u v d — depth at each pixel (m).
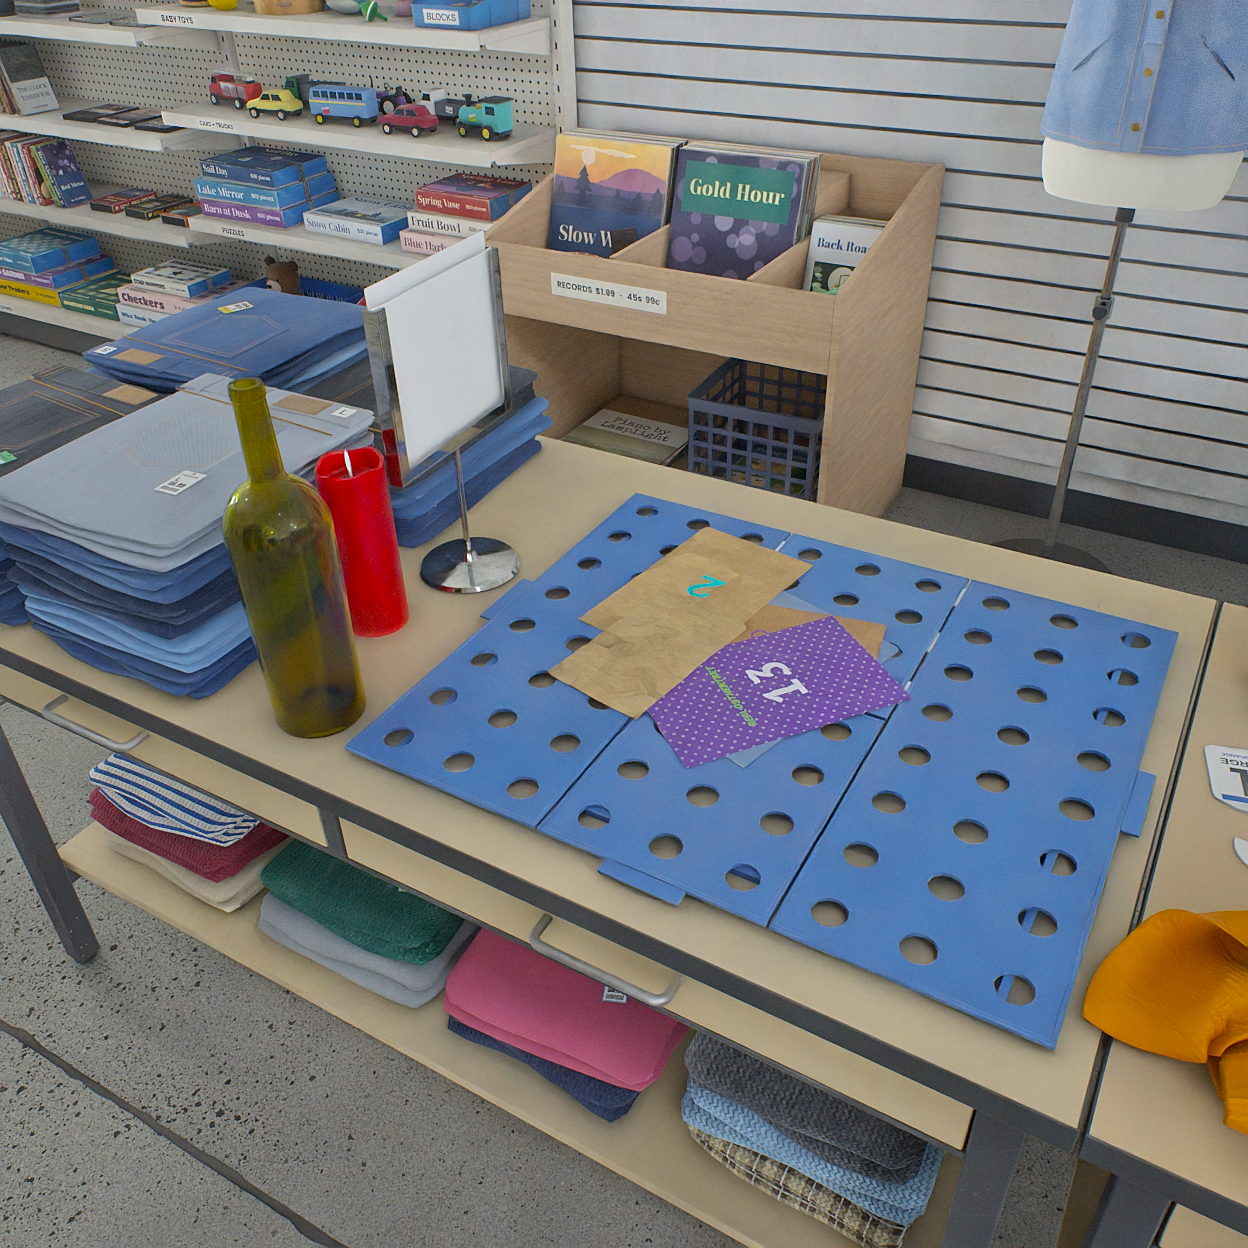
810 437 2.593
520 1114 1.408
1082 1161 1.336
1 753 1.605
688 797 1.069
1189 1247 0.845
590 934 1.042
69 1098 1.663
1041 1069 0.831
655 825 1.023
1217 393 2.577
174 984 1.822
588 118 3.015
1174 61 1.956
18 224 4.429
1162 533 2.823
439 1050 1.474
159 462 1.217
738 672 1.198
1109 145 2.074
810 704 1.153
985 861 0.979
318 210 3.297
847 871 0.973
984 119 2.530
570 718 1.149
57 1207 1.533
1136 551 2.819
